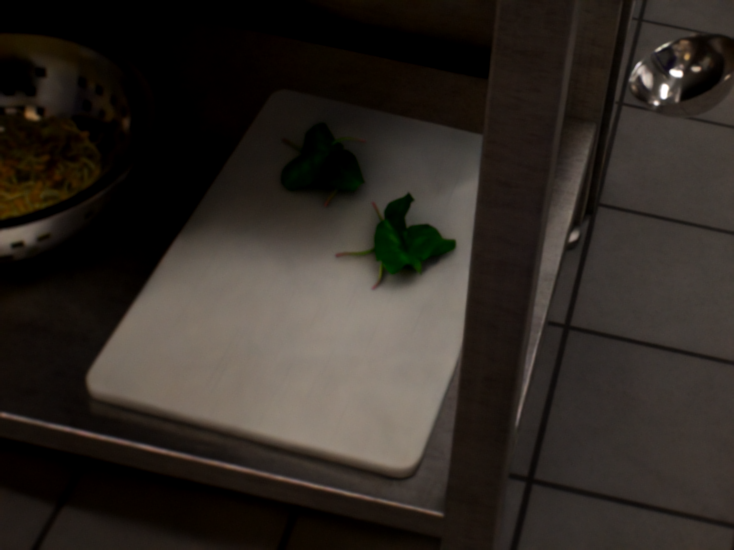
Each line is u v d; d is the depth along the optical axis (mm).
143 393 982
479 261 768
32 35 1145
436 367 1035
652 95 830
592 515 1187
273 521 1143
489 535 949
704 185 1560
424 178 1205
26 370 1003
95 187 1009
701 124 1651
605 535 1173
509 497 1191
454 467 904
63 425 969
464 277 1114
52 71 1161
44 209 984
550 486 1206
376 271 1107
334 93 1308
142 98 1097
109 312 1057
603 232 1476
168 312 1045
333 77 1327
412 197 1151
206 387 993
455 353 1049
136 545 1109
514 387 837
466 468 902
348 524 1149
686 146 1613
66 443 977
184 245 1103
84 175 1111
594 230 1477
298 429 974
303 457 973
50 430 970
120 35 1338
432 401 1009
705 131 1641
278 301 1068
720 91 785
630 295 1406
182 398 983
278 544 1126
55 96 1169
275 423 976
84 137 1139
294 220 1142
